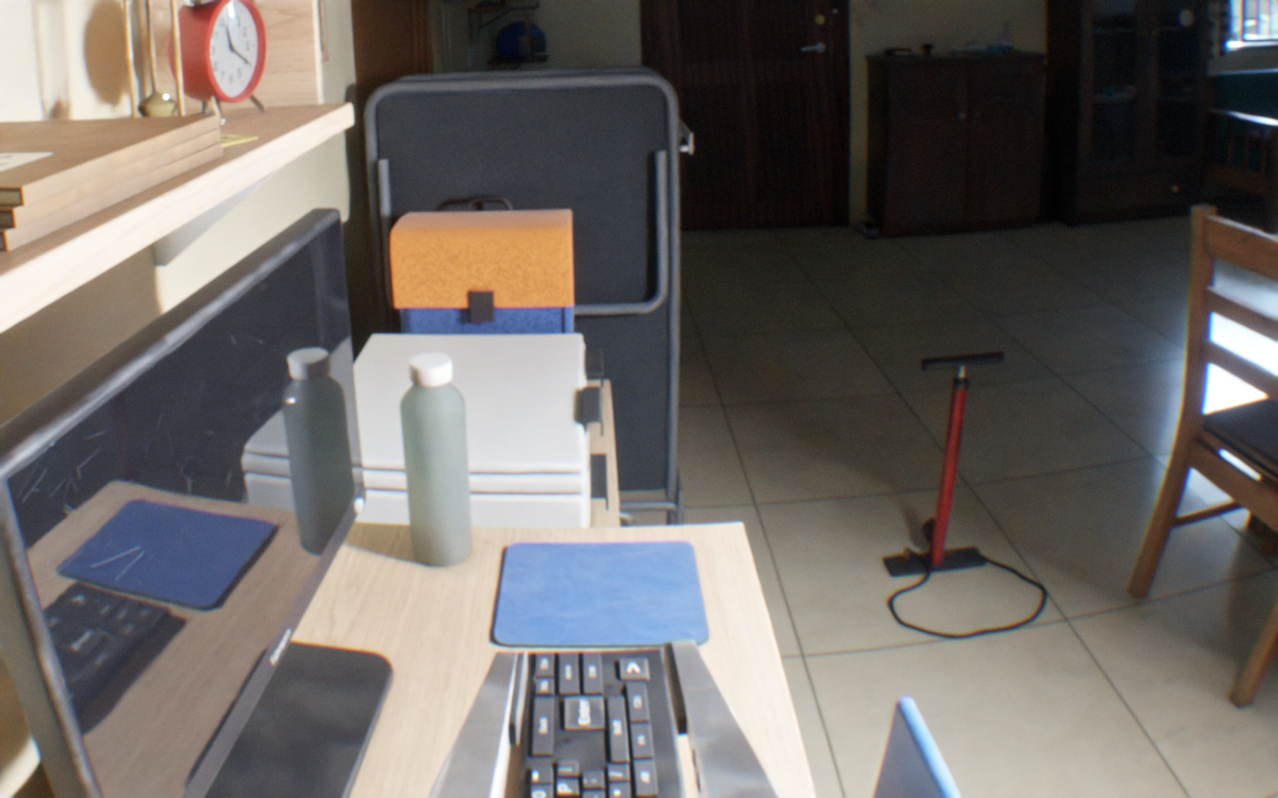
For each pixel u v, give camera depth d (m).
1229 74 3.985
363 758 0.575
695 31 4.629
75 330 0.744
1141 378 2.392
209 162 0.561
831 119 4.585
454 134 1.629
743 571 0.799
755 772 0.118
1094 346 2.698
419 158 1.641
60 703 0.343
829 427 2.455
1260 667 1.015
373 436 1.048
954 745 1.184
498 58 4.550
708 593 0.771
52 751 0.347
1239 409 1.365
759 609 0.736
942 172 4.195
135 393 0.447
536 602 0.778
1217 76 4.040
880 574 1.726
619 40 4.690
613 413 1.646
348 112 0.858
